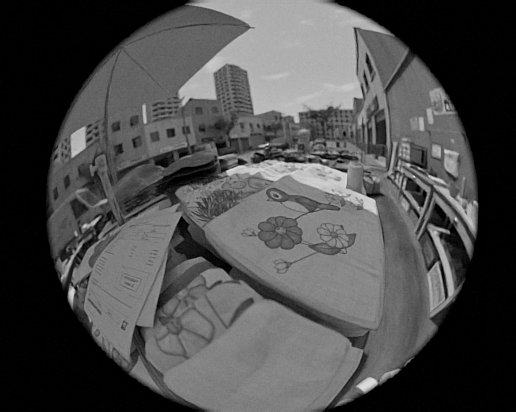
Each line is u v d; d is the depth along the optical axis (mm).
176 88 998
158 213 262
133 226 218
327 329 85
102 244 157
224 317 93
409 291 430
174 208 267
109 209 2293
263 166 981
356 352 54
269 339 72
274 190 364
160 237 187
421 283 388
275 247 207
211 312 93
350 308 111
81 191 1311
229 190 409
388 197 1838
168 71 615
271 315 91
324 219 272
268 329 79
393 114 2045
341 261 180
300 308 169
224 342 64
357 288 134
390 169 2959
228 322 91
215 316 91
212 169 613
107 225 326
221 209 333
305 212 292
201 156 578
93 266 82
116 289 84
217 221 240
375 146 3401
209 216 313
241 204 290
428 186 652
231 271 265
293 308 182
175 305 100
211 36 339
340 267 170
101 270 89
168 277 170
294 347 69
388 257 851
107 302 55
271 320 87
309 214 286
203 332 75
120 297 77
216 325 85
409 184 1517
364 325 83
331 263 178
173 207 276
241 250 200
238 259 185
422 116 670
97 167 158
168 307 97
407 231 997
